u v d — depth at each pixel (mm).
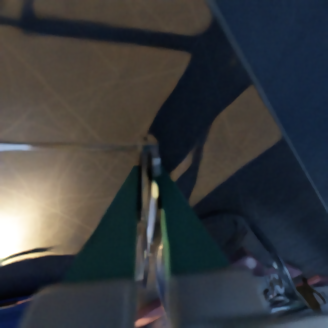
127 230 56
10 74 58
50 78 61
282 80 1032
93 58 61
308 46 946
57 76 61
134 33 60
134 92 71
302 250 302
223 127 94
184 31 63
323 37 937
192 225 59
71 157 81
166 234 56
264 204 161
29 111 66
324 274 571
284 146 118
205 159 105
